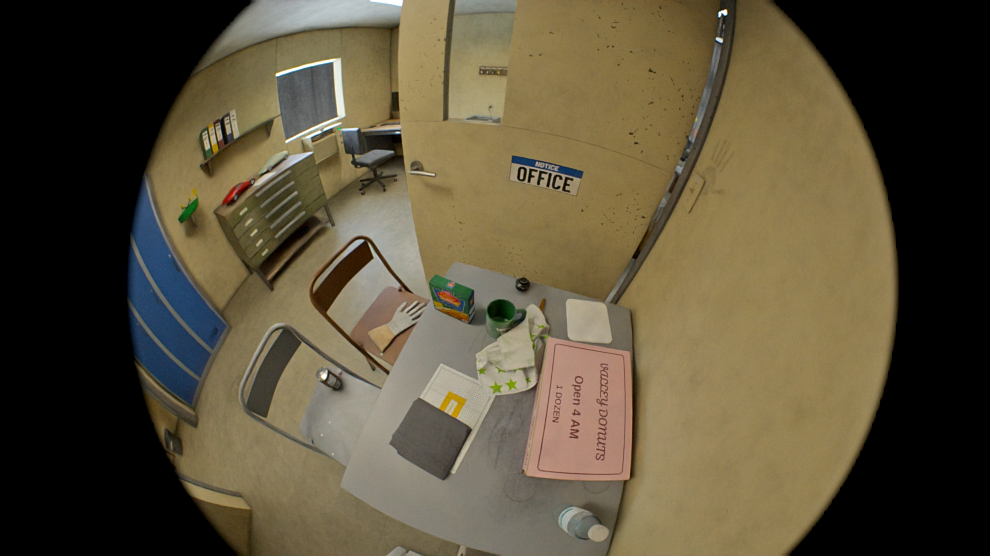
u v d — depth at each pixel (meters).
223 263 1.095
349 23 1.048
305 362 1.145
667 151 0.565
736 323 0.302
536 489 0.422
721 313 0.353
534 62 0.484
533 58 0.475
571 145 0.659
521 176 0.787
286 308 1.368
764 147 0.220
